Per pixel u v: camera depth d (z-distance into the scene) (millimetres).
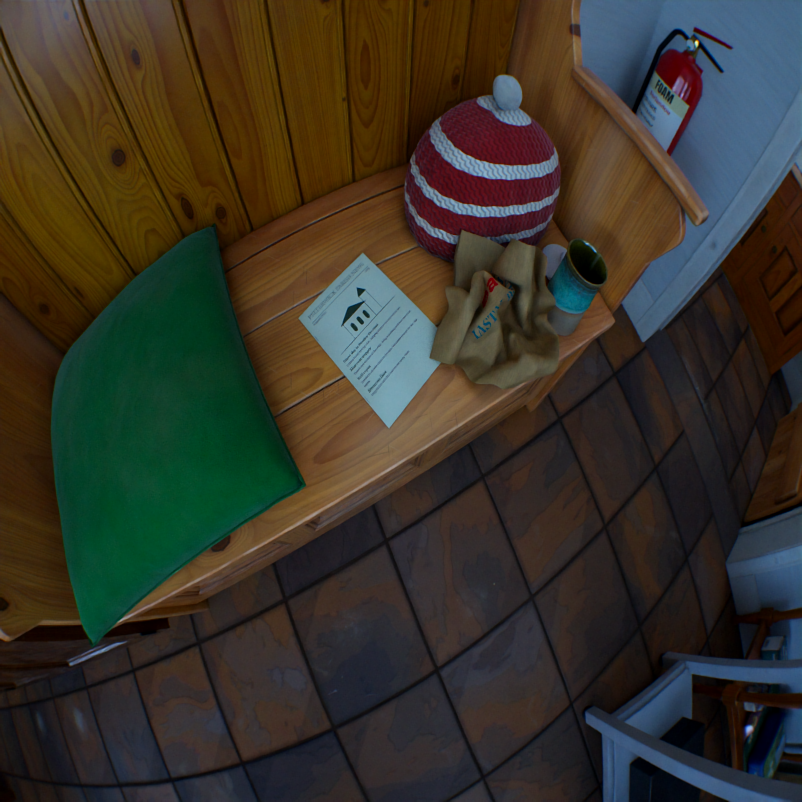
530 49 442
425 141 458
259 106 396
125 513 300
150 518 306
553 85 442
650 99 543
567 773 655
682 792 399
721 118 430
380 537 856
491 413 769
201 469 324
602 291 544
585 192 492
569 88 415
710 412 985
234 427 349
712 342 1089
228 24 275
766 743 349
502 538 859
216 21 263
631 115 340
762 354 1106
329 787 656
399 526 865
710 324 1119
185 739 657
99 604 288
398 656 770
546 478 906
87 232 345
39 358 366
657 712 567
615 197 434
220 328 394
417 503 882
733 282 1203
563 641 775
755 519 772
